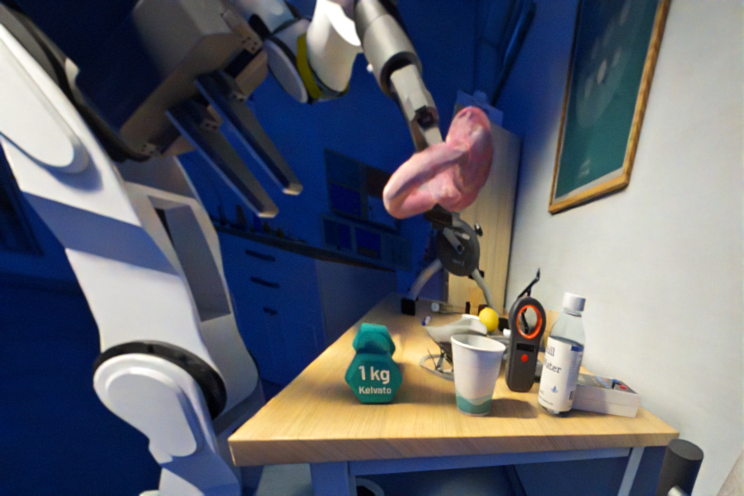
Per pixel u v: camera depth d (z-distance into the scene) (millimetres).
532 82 1256
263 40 514
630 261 642
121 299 397
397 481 1287
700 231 479
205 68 182
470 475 1450
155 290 407
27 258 2110
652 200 581
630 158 625
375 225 2901
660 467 555
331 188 2557
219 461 496
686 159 506
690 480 234
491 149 451
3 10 289
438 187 501
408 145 2772
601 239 749
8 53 286
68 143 317
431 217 803
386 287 1951
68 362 1477
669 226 540
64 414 1168
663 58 558
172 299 417
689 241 499
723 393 439
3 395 1179
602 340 741
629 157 623
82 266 373
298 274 1497
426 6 2472
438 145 385
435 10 2504
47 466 954
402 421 305
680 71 520
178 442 450
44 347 1543
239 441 224
